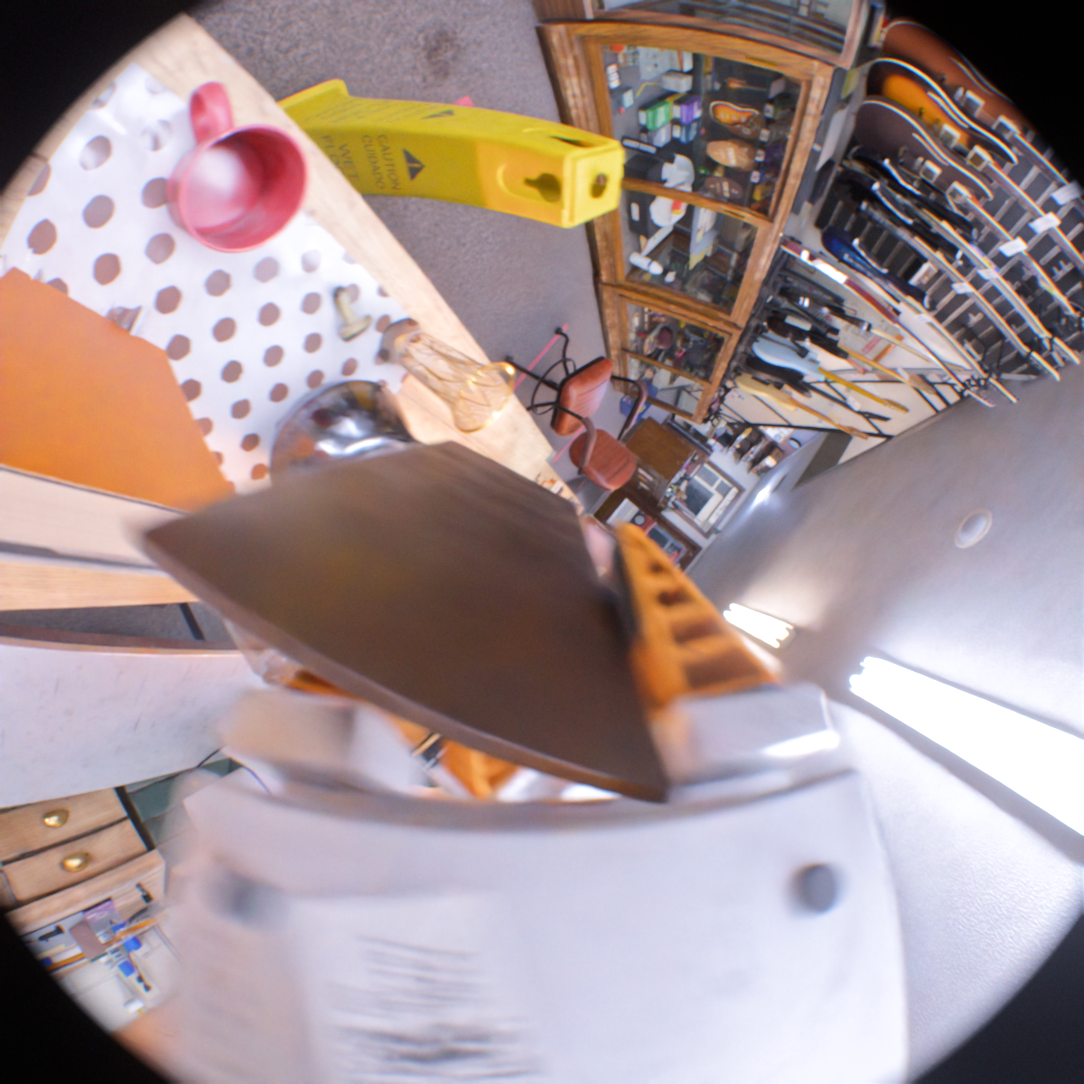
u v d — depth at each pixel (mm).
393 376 442
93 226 75
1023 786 259
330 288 286
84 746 304
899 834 508
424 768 2025
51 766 232
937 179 357
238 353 255
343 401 325
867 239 939
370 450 348
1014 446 738
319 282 271
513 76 648
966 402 1191
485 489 127
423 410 539
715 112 728
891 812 580
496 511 110
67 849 271
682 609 70
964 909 215
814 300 1218
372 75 435
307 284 263
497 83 650
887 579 1293
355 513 63
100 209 71
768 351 1776
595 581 98
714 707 50
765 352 1775
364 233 266
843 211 911
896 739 740
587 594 86
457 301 1398
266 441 349
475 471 146
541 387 2508
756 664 60
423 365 370
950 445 1234
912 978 187
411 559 59
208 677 555
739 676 65
